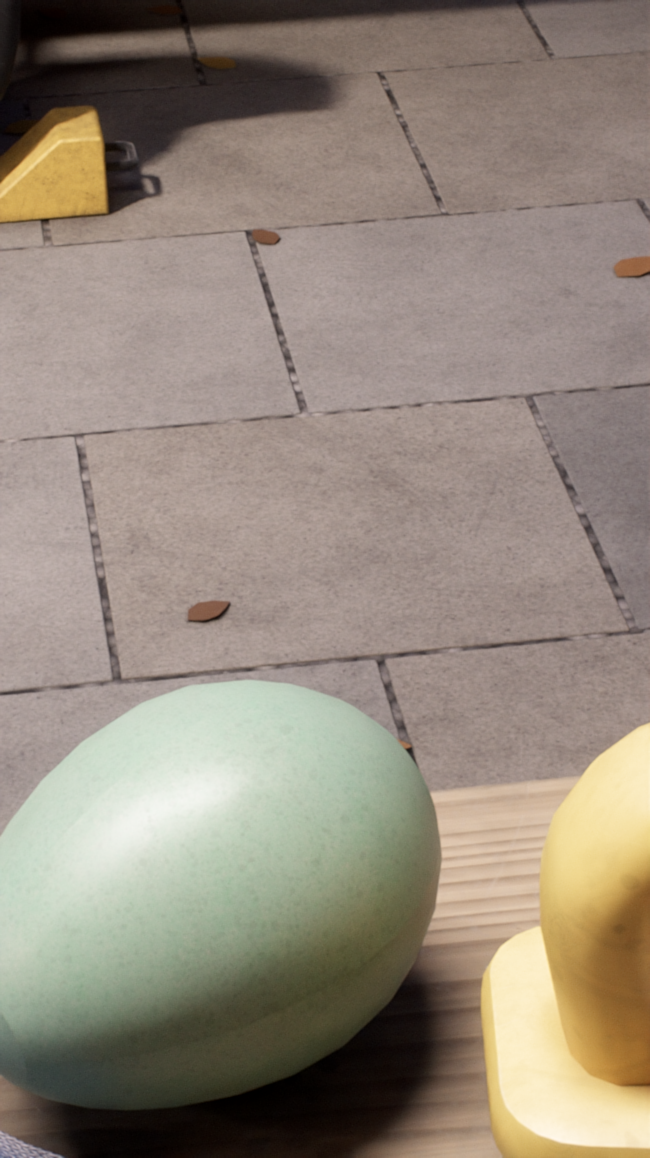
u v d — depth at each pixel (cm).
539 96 310.4
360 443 243.2
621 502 233.5
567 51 321.9
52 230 282.9
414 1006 44.1
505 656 213.8
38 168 281.7
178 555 227.7
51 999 39.0
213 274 273.0
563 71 316.6
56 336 262.3
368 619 218.8
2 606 221.6
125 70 319.9
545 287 269.0
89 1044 39.1
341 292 269.1
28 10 337.2
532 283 269.8
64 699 210.0
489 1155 41.2
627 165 293.6
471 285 269.8
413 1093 42.4
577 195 287.4
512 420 246.3
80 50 325.6
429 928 45.8
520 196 287.5
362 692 210.0
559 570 224.4
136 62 322.0
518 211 284.3
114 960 38.8
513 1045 37.9
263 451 242.4
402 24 330.6
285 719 40.6
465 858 47.4
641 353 256.7
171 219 284.5
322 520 232.0
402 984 44.6
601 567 224.8
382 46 324.6
